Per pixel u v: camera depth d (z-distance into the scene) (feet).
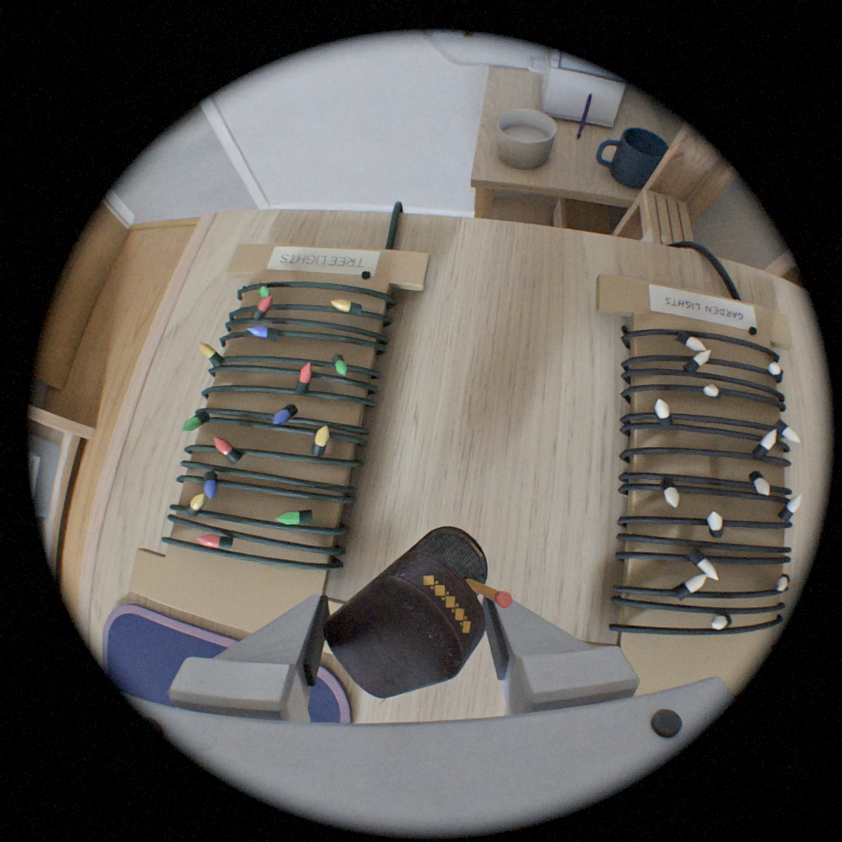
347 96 2.775
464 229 0.750
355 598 0.257
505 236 0.739
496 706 0.522
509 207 3.509
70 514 3.696
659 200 1.579
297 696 0.241
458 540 0.365
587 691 0.229
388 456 0.633
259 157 3.498
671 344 0.594
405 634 0.234
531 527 0.589
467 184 3.580
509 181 1.941
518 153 1.851
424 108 2.831
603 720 0.190
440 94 2.682
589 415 0.631
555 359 0.661
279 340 0.638
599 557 0.570
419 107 2.827
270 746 0.172
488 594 0.265
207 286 0.756
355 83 2.644
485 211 2.215
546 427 0.630
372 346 0.611
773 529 0.504
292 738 0.178
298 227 0.781
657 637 0.480
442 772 0.165
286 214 0.794
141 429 0.677
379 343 0.648
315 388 0.610
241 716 0.214
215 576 0.539
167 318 0.742
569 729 0.187
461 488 0.612
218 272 0.764
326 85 2.669
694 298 0.612
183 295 0.755
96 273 4.348
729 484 0.496
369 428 0.648
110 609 0.587
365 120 3.007
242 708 0.211
